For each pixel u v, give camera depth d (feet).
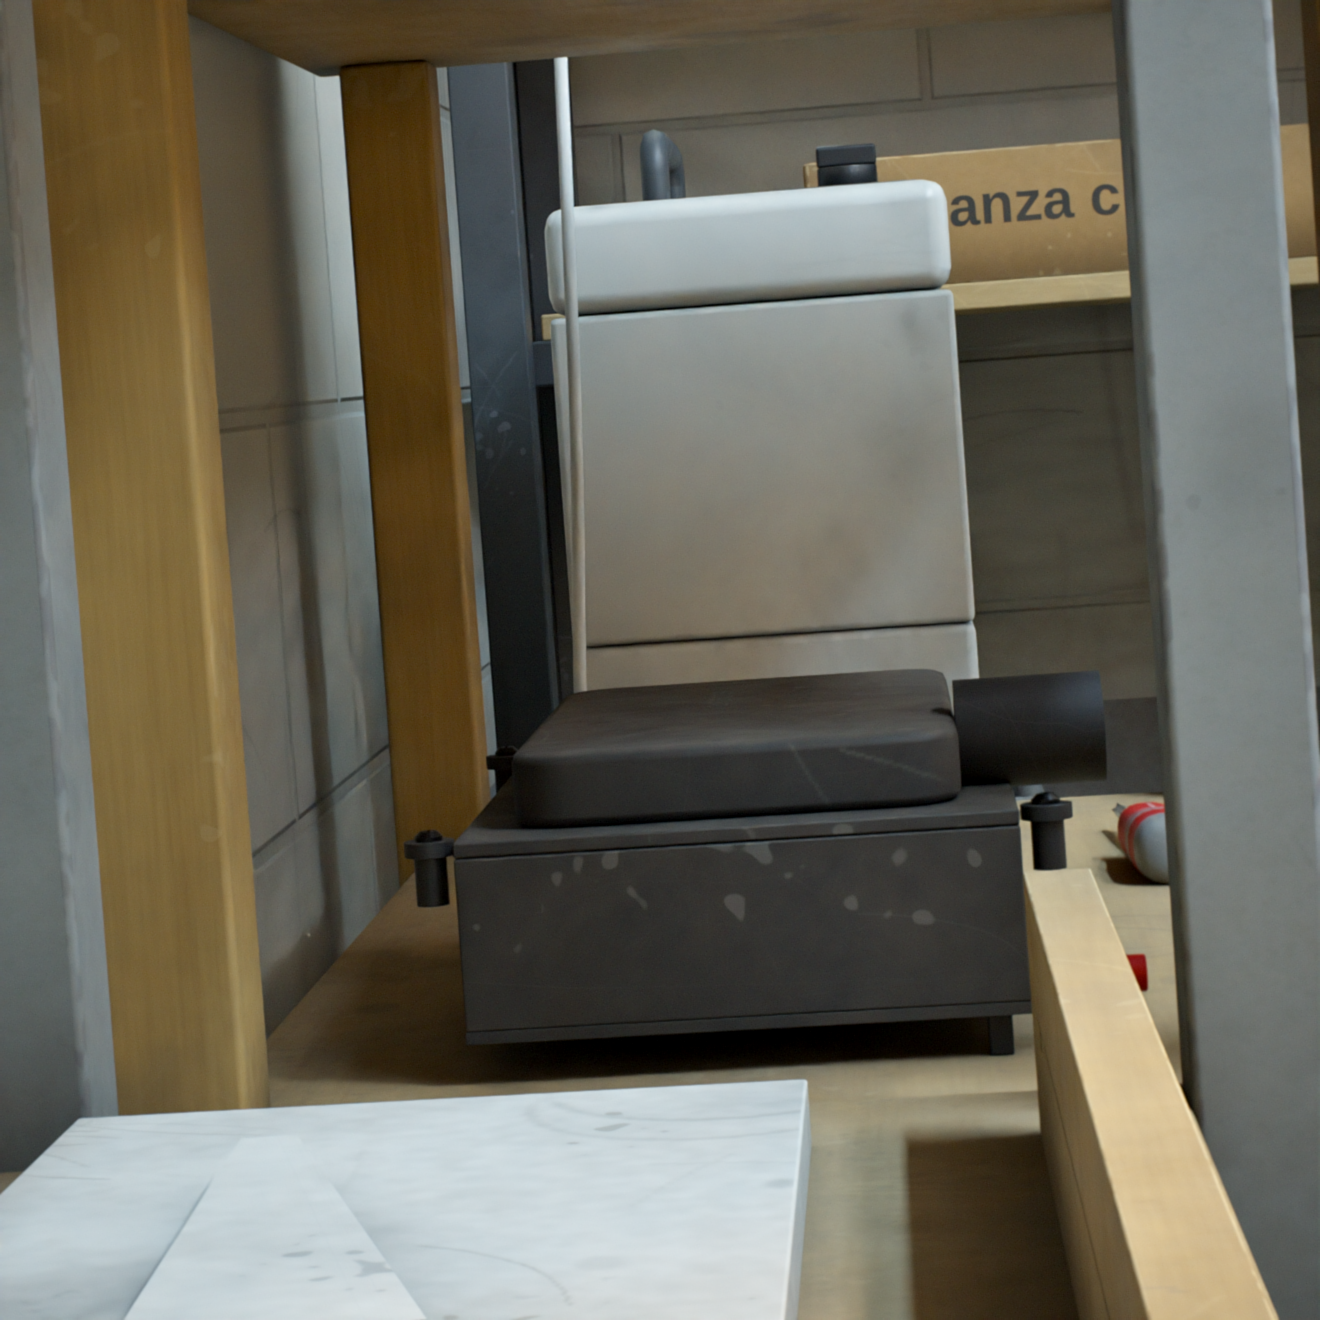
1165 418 3.339
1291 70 9.765
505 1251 2.763
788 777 4.096
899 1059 4.062
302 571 6.279
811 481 6.759
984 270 8.478
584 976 4.064
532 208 9.756
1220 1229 1.950
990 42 9.839
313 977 6.105
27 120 3.494
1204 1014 3.363
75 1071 3.470
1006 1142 3.291
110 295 3.862
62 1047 3.470
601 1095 3.329
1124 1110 2.265
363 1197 2.983
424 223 6.180
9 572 3.452
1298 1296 3.367
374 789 6.952
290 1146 3.007
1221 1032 3.362
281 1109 3.374
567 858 4.059
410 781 6.230
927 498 6.740
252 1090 3.926
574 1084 4.057
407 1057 4.294
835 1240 2.975
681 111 9.930
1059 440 9.874
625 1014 4.062
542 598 8.156
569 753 4.130
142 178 3.852
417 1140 3.192
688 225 6.758
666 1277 2.649
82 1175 3.149
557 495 9.788
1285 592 3.337
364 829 6.789
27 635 3.454
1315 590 9.827
